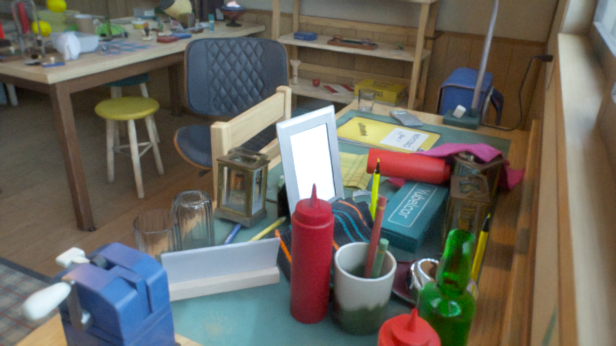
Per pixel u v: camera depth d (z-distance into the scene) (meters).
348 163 1.102
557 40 1.295
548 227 0.598
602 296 0.307
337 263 0.601
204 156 1.784
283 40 2.647
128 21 2.821
